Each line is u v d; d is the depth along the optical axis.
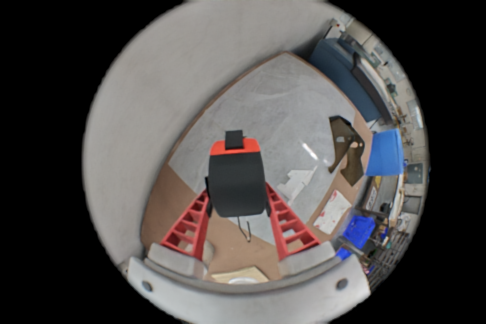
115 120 0.057
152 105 0.135
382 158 0.545
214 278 0.249
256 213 0.075
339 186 0.317
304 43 0.409
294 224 0.062
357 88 0.355
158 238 0.240
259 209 0.071
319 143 0.316
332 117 0.300
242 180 0.064
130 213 0.167
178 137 0.296
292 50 0.422
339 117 0.264
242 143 0.071
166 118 0.200
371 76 0.240
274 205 0.074
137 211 0.210
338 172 0.319
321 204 0.306
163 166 0.267
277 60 0.329
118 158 0.096
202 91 0.251
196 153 0.280
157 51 0.051
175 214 0.261
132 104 0.083
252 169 0.066
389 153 0.446
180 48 0.086
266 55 0.327
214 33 0.104
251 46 0.223
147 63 0.054
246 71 0.340
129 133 0.109
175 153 0.273
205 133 0.286
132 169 0.155
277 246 0.052
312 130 0.317
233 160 0.067
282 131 0.306
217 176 0.062
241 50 0.216
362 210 1.003
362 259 0.508
